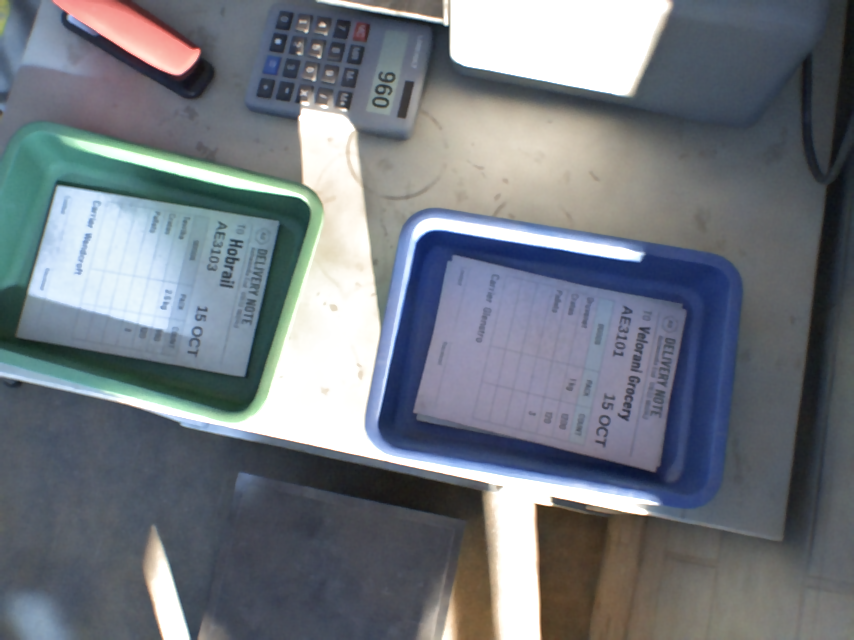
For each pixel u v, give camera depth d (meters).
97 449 1.590
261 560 1.288
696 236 0.723
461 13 0.647
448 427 0.690
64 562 1.549
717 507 0.678
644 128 0.744
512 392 0.688
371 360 0.705
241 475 1.315
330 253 0.724
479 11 0.638
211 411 0.653
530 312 0.701
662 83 0.681
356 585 1.279
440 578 1.280
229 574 1.284
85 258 0.718
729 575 0.843
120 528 1.560
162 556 1.549
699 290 0.705
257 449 1.586
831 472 0.659
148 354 0.701
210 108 0.752
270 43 0.750
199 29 0.768
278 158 0.742
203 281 0.713
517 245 0.697
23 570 1.546
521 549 1.544
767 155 0.737
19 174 0.706
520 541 1.548
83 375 0.659
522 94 0.751
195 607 1.531
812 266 0.717
